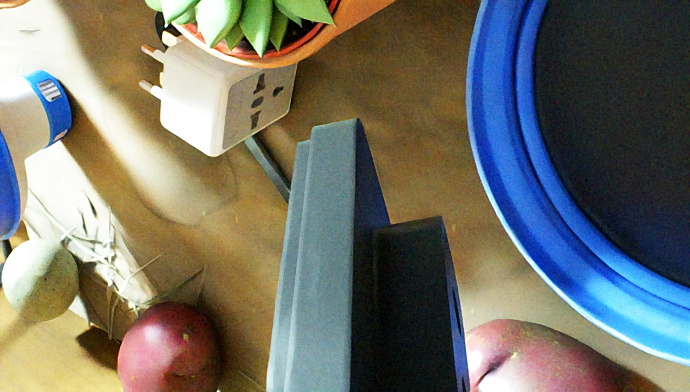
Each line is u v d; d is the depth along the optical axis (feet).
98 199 1.671
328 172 0.251
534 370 0.944
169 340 1.449
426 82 1.044
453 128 1.053
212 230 1.474
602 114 0.897
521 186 0.958
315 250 0.223
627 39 0.835
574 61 0.890
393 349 0.221
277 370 0.196
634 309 0.937
